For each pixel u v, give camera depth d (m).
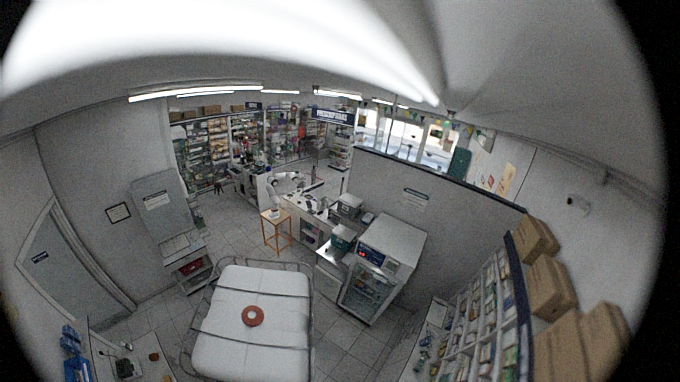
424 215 1.783
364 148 2.023
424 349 1.063
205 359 0.780
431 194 1.669
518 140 1.578
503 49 0.146
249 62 0.642
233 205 4.378
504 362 0.354
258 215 4.164
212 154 4.562
